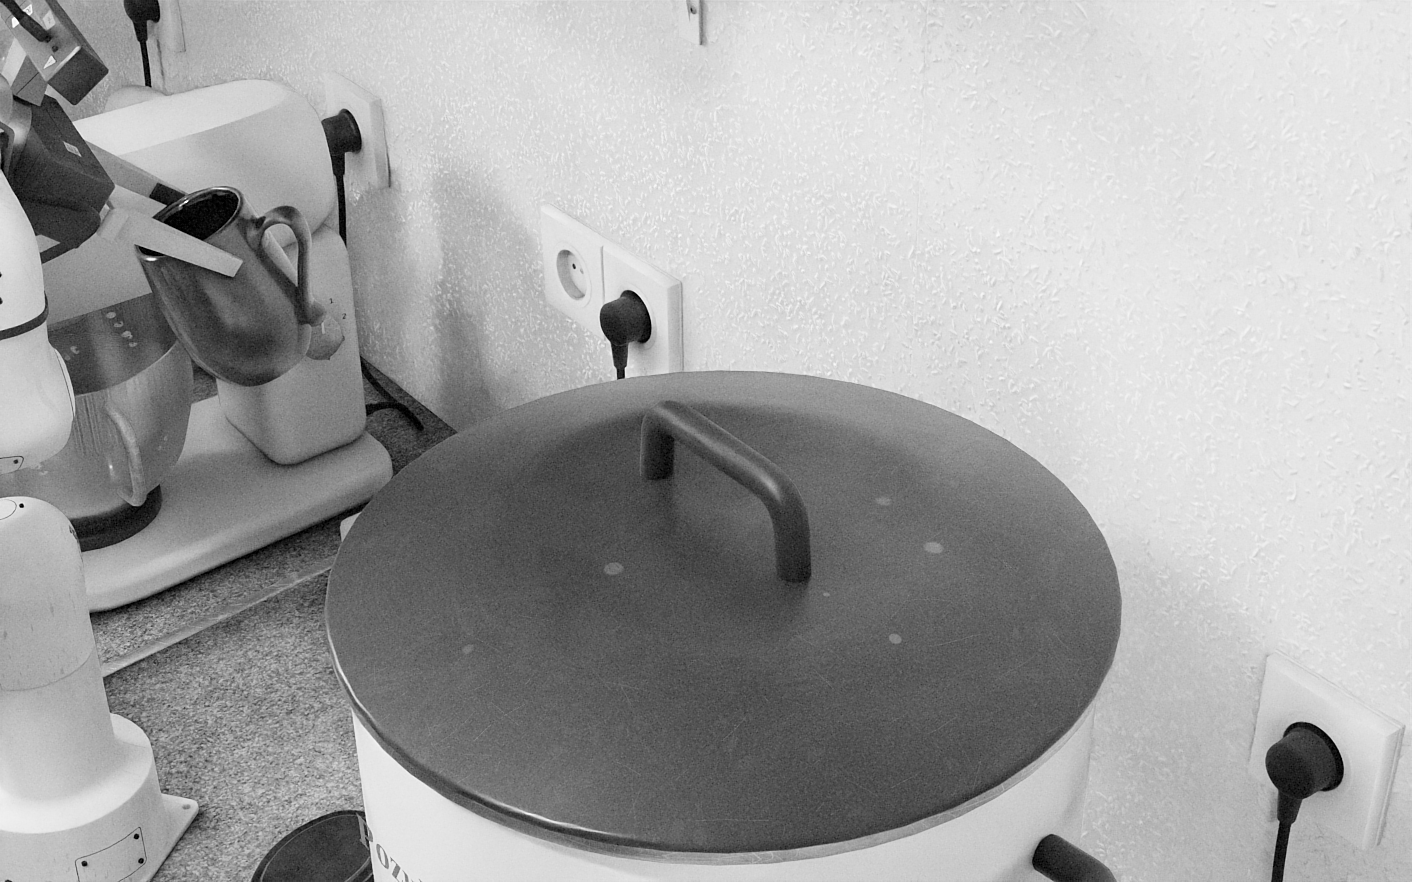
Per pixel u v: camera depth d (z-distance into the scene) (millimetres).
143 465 1631
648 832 816
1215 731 1214
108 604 1647
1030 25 1141
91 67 1249
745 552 924
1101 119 1123
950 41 1197
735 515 946
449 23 1653
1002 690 875
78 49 1239
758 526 940
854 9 1255
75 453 1583
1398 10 950
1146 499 1195
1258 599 1149
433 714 869
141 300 1722
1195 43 1052
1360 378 1040
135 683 1591
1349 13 972
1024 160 1181
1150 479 1187
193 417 1843
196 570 1684
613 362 1560
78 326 1747
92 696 1349
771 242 1404
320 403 1754
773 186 1381
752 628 883
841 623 887
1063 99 1140
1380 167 987
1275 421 1095
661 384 1086
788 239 1388
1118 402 1186
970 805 841
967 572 923
